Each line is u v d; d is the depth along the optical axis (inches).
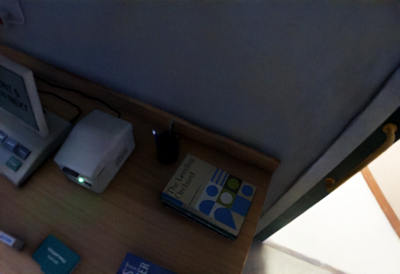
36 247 21.86
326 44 17.68
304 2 16.08
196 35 21.72
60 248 21.68
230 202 24.20
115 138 24.54
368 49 16.56
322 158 26.39
